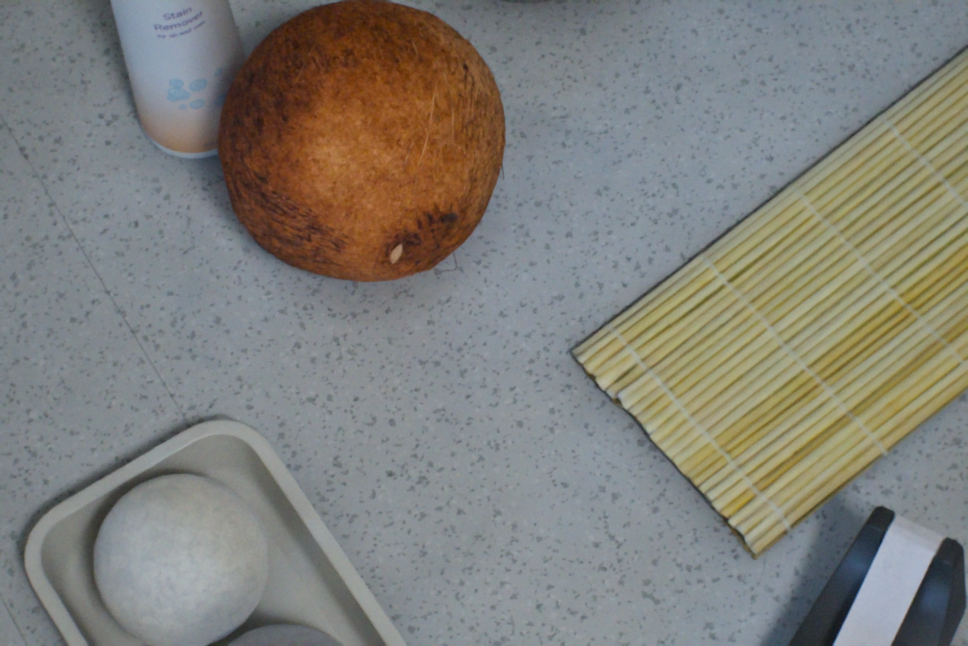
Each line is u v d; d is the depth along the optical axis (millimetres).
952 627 1037
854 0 1216
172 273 1169
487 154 1102
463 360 1141
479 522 1105
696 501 1104
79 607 1092
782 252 1148
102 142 1203
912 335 1125
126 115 1209
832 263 1143
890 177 1162
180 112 1162
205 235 1177
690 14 1217
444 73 1084
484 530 1103
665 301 1137
